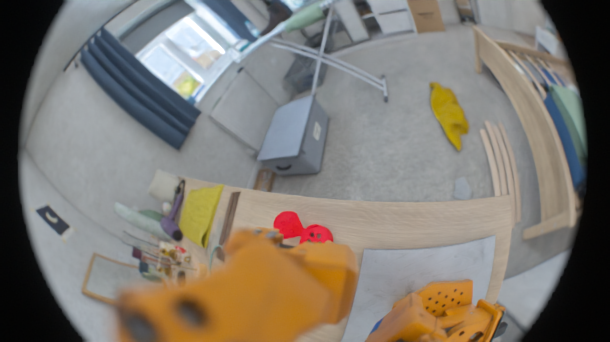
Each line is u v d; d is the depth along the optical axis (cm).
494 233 7.2
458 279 7.4
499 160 43.1
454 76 84.7
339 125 135.1
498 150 45.1
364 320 10.7
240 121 138.2
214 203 42.0
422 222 14.7
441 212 13.7
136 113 64.6
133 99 58.2
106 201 46.6
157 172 72.8
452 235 11.4
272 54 185.1
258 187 154.8
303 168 119.0
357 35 166.3
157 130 79.3
